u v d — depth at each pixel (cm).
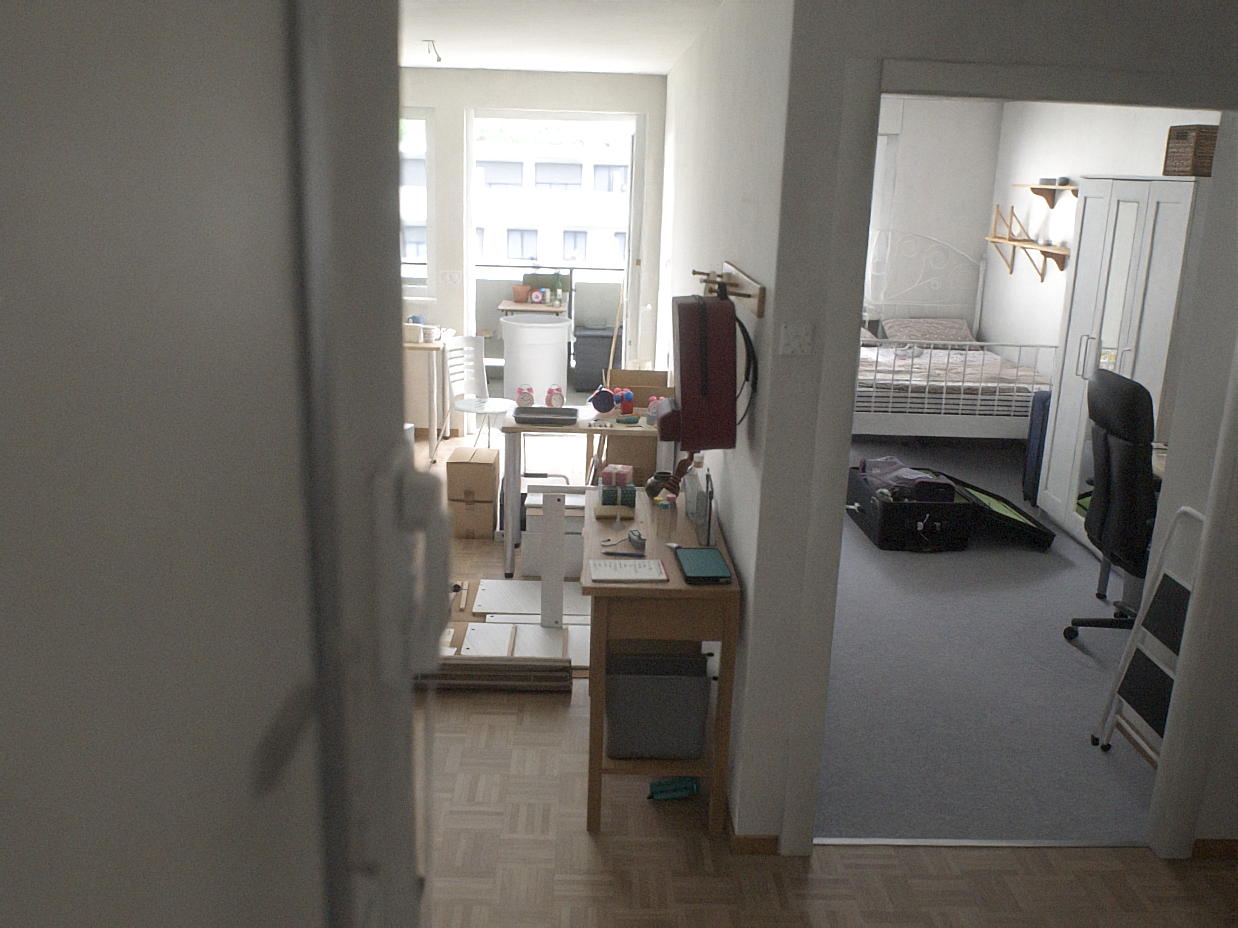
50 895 42.1
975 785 345.8
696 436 289.8
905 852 310.2
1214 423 330.7
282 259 72.2
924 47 251.9
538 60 633.2
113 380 46.9
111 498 47.1
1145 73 252.9
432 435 691.4
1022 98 255.1
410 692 129.5
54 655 42.2
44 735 41.5
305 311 76.9
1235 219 321.5
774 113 272.3
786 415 274.7
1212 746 300.2
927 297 869.4
